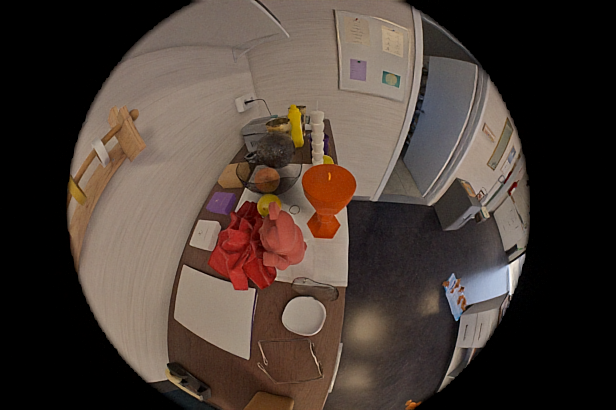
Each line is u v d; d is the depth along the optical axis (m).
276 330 0.194
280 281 0.260
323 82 0.571
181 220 0.322
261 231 0.209
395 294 0.815
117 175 0.088
